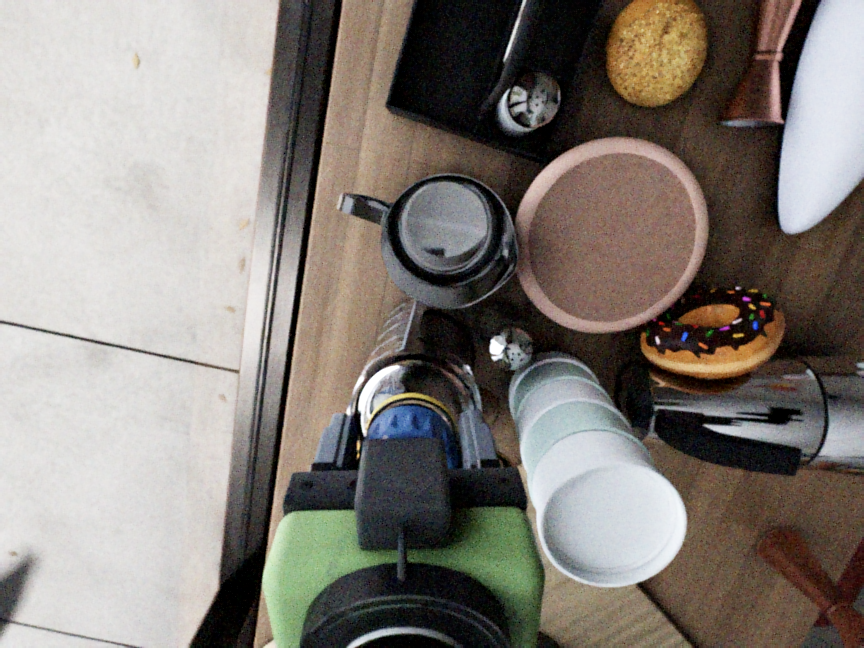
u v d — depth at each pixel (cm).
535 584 16.0
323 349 46.1
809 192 36.1
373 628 14.8
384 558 16.4
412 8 34.7
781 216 38.9
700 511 49.6
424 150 40.7
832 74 33.4
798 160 36.3
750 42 35.7
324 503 18.9
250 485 133.0
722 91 38.5
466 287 38.1
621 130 39.6
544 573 16.4
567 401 33.5
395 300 44.4
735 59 37.9
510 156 40.5
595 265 38.4
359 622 14.7
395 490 16.4
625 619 52.6
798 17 36.9
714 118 39.1
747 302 37.8
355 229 42.7
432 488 16.4
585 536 27.7
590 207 37.1
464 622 14.7
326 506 18.8
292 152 107.8
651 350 39.3
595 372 45.7
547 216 37.5
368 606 14.4
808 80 35.0
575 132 39.8
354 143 40.7
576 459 27.1
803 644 185.6
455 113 39.5
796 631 53.5
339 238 43.0
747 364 35.0
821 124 34.4
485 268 39.9
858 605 179.5
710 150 39.8
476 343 45.3
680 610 53.2
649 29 34.5
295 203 111.5
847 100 33.0
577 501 27.2
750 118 35.2
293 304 118.7
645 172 36.3
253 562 141.2
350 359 46.2
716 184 40.5
